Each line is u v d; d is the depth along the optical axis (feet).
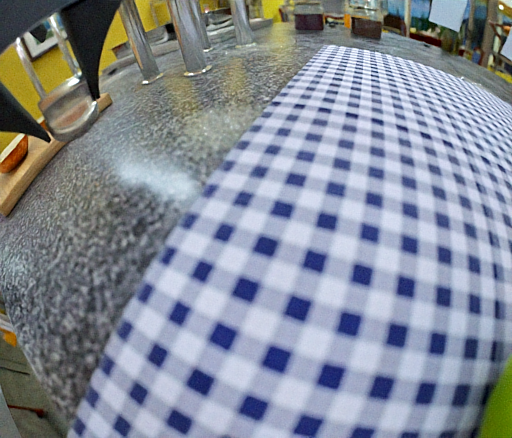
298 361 0.213
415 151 0.375
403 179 0.337
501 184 0.290
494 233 0.239
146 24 5.338
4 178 0.684
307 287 0.263
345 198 0.331
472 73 0.845
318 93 0.553
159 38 1.638
